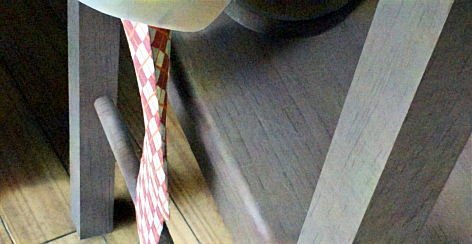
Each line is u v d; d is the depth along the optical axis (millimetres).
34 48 1268
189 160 1178
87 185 1035
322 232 480
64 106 1213
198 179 1162
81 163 1006
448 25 342
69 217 1115
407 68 370
